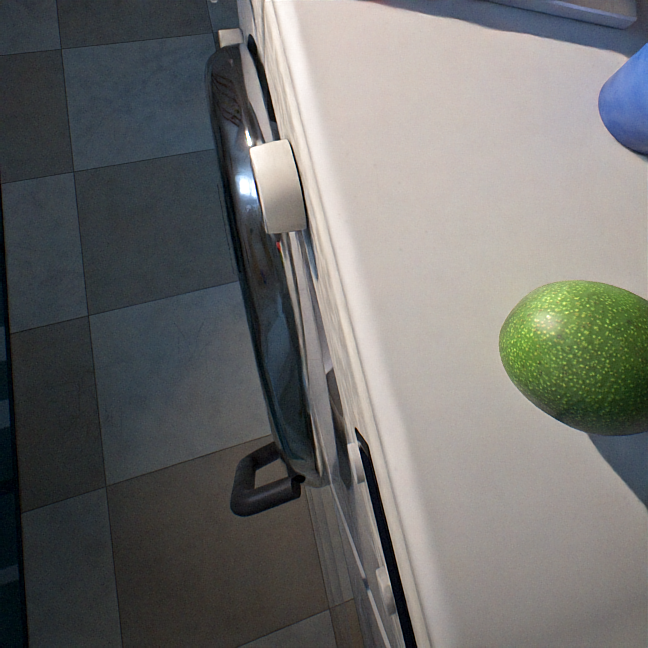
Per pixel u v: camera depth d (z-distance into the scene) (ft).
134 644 2.892
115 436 3.206
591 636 0.674
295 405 1.358
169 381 3.365
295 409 1.363
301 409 1.359
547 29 1.011
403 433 0.714
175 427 3.284
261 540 3.171
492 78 0.945
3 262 3.396
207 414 3.344
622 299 0.675
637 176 0.934
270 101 2.382
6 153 3.648
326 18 0.920
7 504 2.976
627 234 0.889
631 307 0.665
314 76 0.875
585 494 0.732
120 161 3.785
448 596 0.659
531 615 0.669
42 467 3.082
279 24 0.927
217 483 3.227
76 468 3.112
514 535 0.697
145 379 3.342
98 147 3.788
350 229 0.798
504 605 0.667
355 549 2.071
